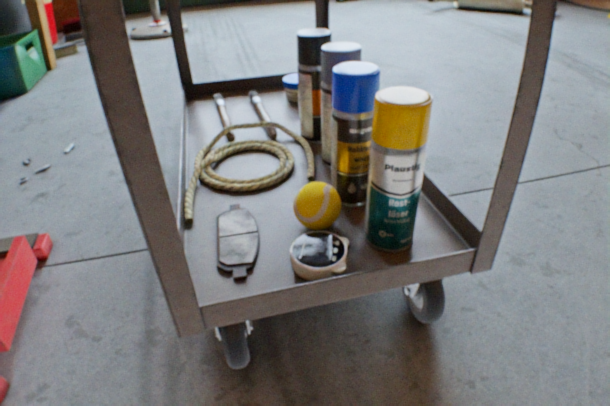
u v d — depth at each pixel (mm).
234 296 469
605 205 800
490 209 434
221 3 3077
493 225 449
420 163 455
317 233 519
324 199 525
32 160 1059
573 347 527
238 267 500
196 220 593
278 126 805
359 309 611
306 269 469
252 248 525
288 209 607
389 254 518
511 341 550
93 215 836
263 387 513
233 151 757
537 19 322
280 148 758
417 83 1436
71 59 1963
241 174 698
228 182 663
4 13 1744
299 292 437
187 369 536
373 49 1833
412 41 1934
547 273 654
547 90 1365
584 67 1632
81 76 1685
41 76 1730
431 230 556
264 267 506
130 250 741
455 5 2745
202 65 1713
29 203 882
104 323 602
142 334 585
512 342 549
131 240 765
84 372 528
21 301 585
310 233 519
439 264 468
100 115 1295
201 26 2402
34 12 1655
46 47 1759
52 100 1458
